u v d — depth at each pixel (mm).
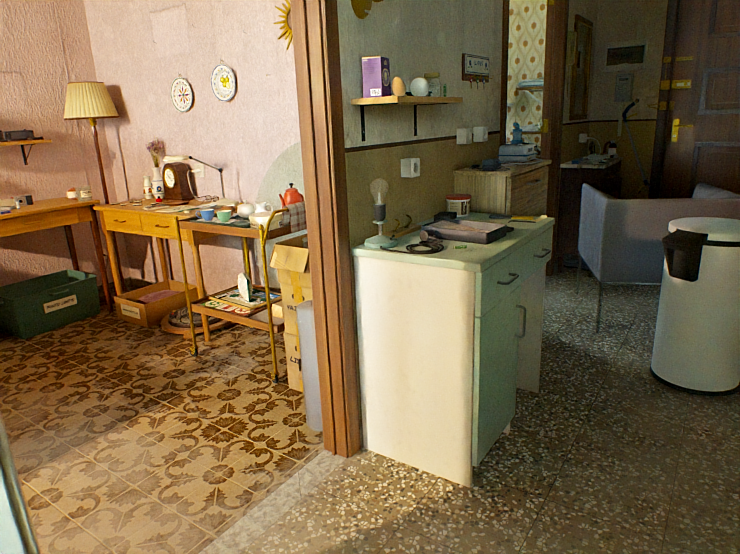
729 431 1905
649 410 2066
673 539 1439
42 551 1492
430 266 1551
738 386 2175
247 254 2927
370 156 1742
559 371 2413
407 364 1697
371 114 1715
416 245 1668
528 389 2257
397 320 1673
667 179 4054
